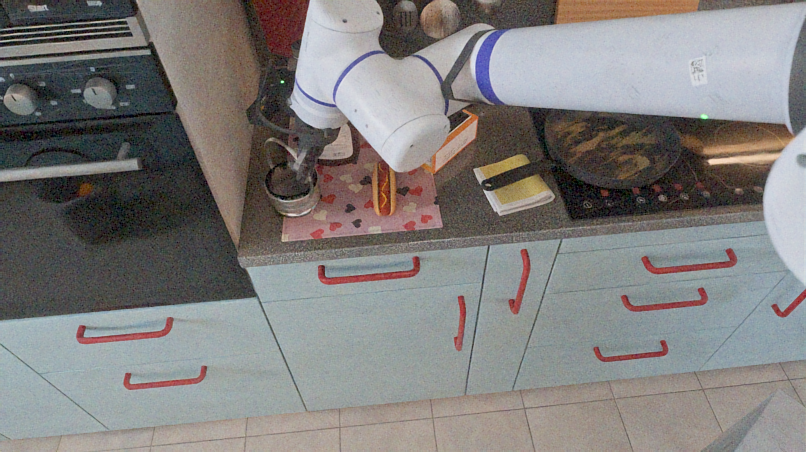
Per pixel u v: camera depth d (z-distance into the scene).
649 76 0.509
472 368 1.525
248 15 1.287
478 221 1.054
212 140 0.925
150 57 0.701
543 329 1.385
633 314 1.369
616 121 1.226
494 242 1.047
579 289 1.250
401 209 1.077
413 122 0.675
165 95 0.748
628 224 1.043
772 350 1.634
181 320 1.193
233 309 1.178
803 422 0.898
